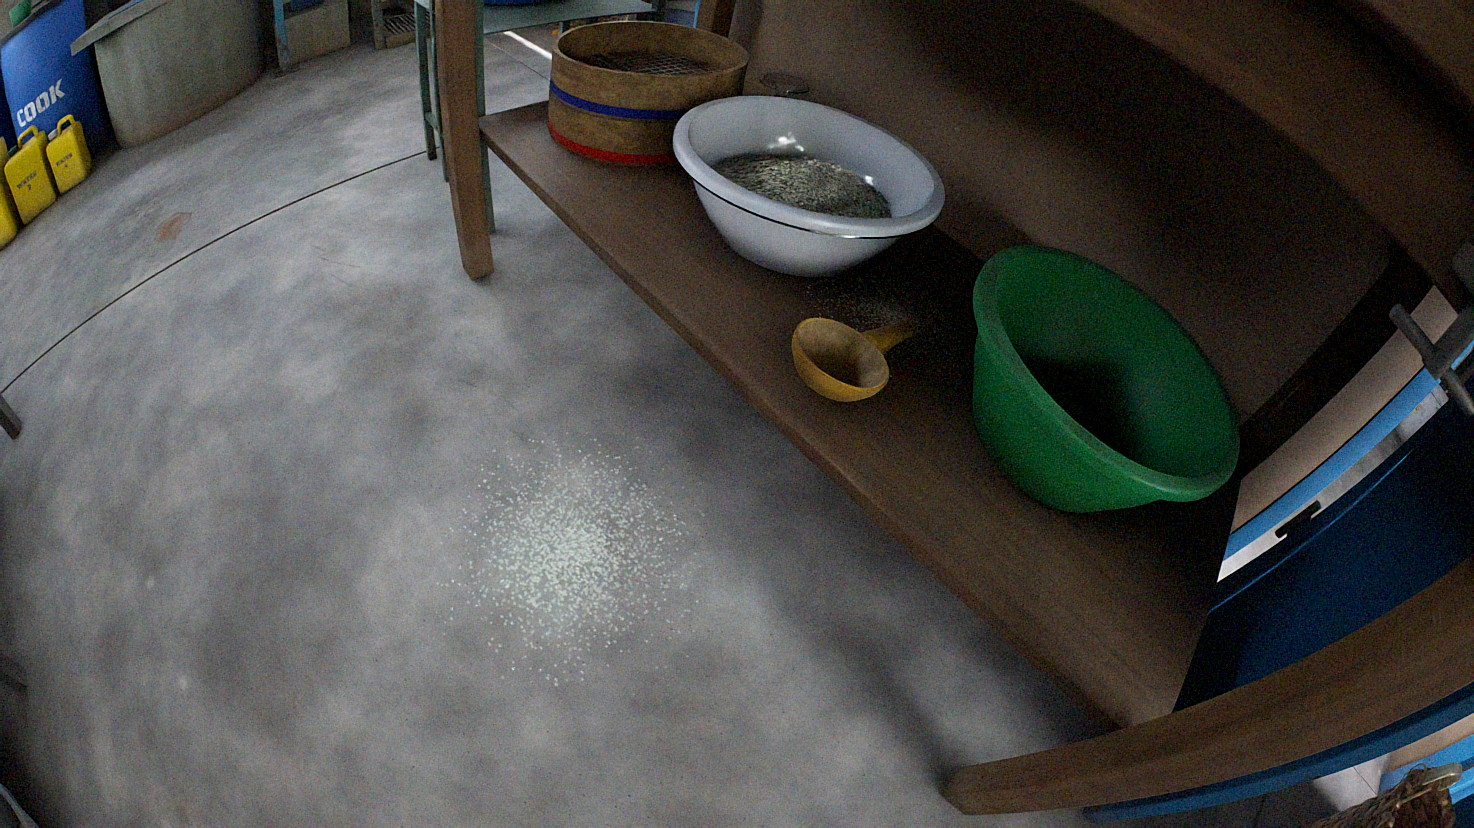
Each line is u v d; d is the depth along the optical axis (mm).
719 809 524
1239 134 523
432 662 544
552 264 1020
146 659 361
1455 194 96
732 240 633
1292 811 561
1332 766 270
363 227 974
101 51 639
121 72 755
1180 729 305
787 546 767
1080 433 397
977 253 898
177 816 255
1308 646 421
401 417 738
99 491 446
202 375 654
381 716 479
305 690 458
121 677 319
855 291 671
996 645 729
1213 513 575
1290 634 470
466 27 612
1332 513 542
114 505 452
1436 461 362
